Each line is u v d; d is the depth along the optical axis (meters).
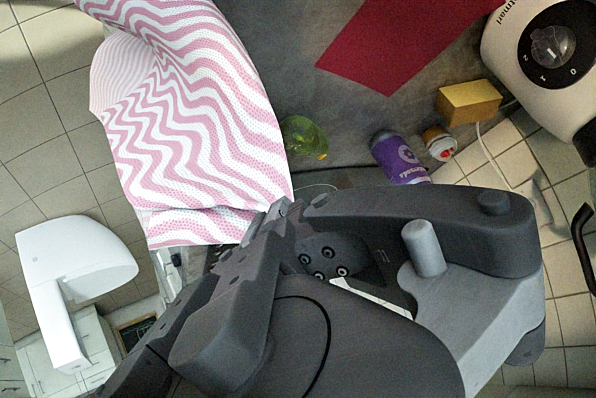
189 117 0.116
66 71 0.498
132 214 1.635
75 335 1.374
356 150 0.317
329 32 0.093
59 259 1.332
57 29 0.294
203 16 0.053
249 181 0.106
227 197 0.102
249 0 0.066
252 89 0.077
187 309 0.066
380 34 0.077
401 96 0.173
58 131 0.778
